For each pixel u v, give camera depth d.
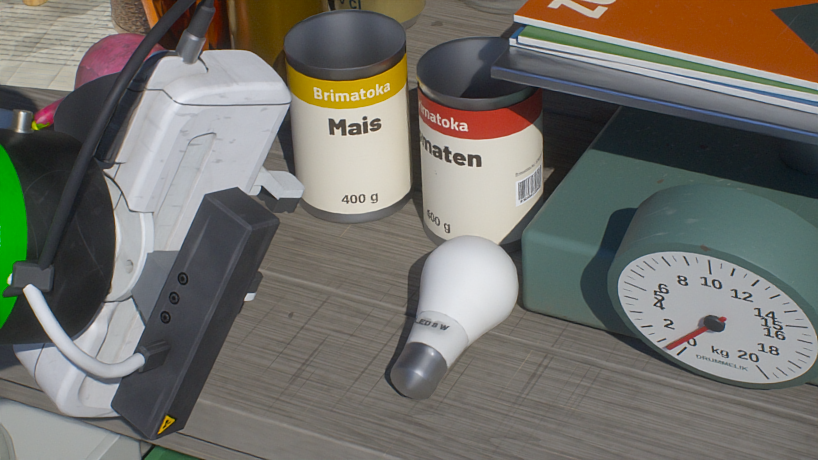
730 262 1.020
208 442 1.195
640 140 1.217
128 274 0.976
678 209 1.042
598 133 1.339
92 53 1.322
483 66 1.238
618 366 1.136
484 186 1.200
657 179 1.181
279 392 1.129
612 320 1.146
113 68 1.308
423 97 1.190
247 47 1.322
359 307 1.191
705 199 1.038
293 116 1.245
